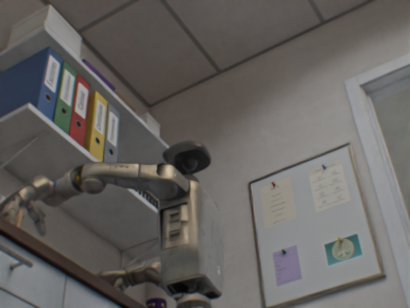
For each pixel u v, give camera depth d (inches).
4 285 49.25
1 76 86.34
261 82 117.17
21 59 88.49
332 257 87.04
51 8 91.51
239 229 99.68
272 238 94.62
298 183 97.97
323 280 85.75
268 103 112.82
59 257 55.91
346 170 94.32
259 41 119.44
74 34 95.18
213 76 125.90
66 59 88.95
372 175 91.14
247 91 117.88
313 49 114.53
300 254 90.23
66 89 83.60
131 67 123.01
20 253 52.35
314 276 86.88
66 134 79.43
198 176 111.88
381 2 111.79
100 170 59.25
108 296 60.79
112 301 61.67
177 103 127.66
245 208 101.52
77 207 90.97
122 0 110.41
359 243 85.97
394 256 81.92
